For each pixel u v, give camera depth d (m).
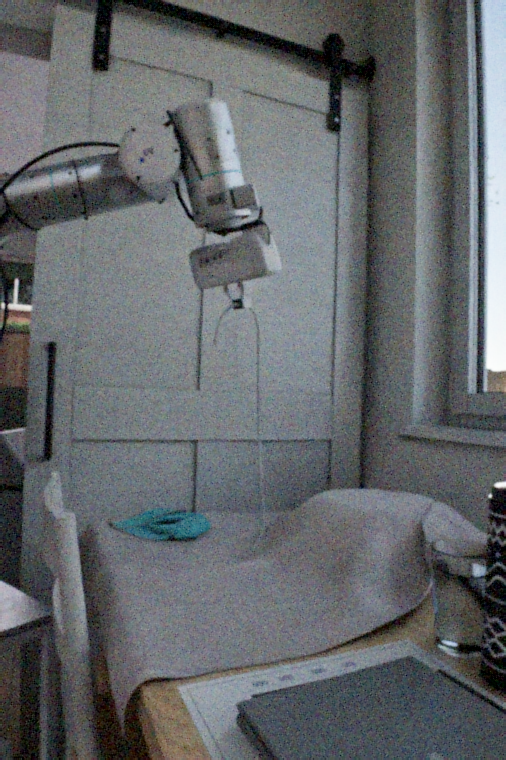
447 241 1.521
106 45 1.311
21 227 0.910
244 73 1.472
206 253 0.872
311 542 0.865
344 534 0.848
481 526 1.203
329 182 1.590
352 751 0.373
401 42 1.562
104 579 0.773
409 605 0.711
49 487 0.810
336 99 1.588
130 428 1.331
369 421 1.656
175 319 1.393
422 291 1.479
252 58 1.553
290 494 1.521
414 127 1.495
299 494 1.532
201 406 1.407
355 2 1.710
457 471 1.286
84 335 1.299
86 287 1.303
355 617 0.660
